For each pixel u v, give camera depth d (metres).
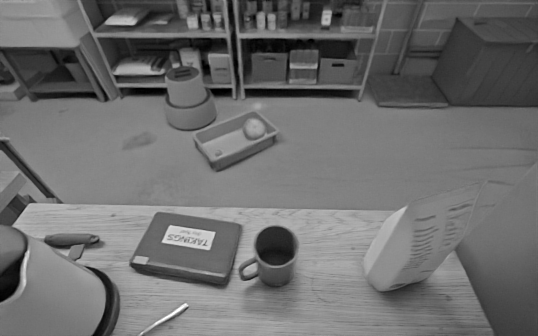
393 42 2.659
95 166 2.002
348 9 2.095
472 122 2.329
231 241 0.563
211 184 1.875
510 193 0.500
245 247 0.578
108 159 2.051
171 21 2.357
